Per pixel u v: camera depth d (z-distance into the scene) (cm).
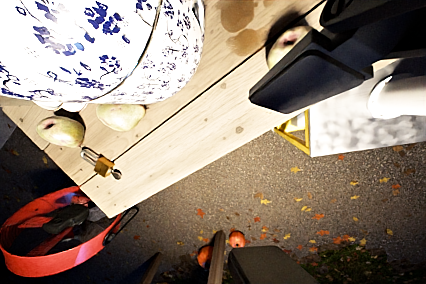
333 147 44.7
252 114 27.0
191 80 26.6
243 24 22.5
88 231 98.9
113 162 36.3
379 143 42.2
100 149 35.6
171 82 18.5
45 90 9.9
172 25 12.2
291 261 6.0
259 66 24.2
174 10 11.7
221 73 25.4
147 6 9.2
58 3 6.7
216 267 112.3
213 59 24.9
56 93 10.4
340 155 102.6
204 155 31.6
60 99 11.8
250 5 21.6
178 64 16.6
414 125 39.4
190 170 33.5
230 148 30.1
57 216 97.1
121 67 10.9
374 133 41.6
